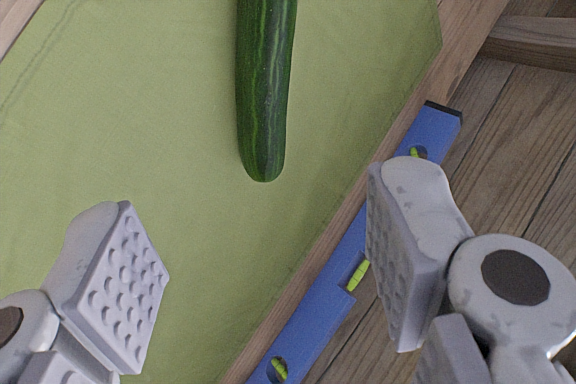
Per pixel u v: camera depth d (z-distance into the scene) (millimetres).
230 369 367
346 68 282
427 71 374
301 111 269
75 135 168
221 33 198
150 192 212
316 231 356
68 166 172
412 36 325
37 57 142
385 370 402
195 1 179
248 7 176
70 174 174
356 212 398
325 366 448
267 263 324
